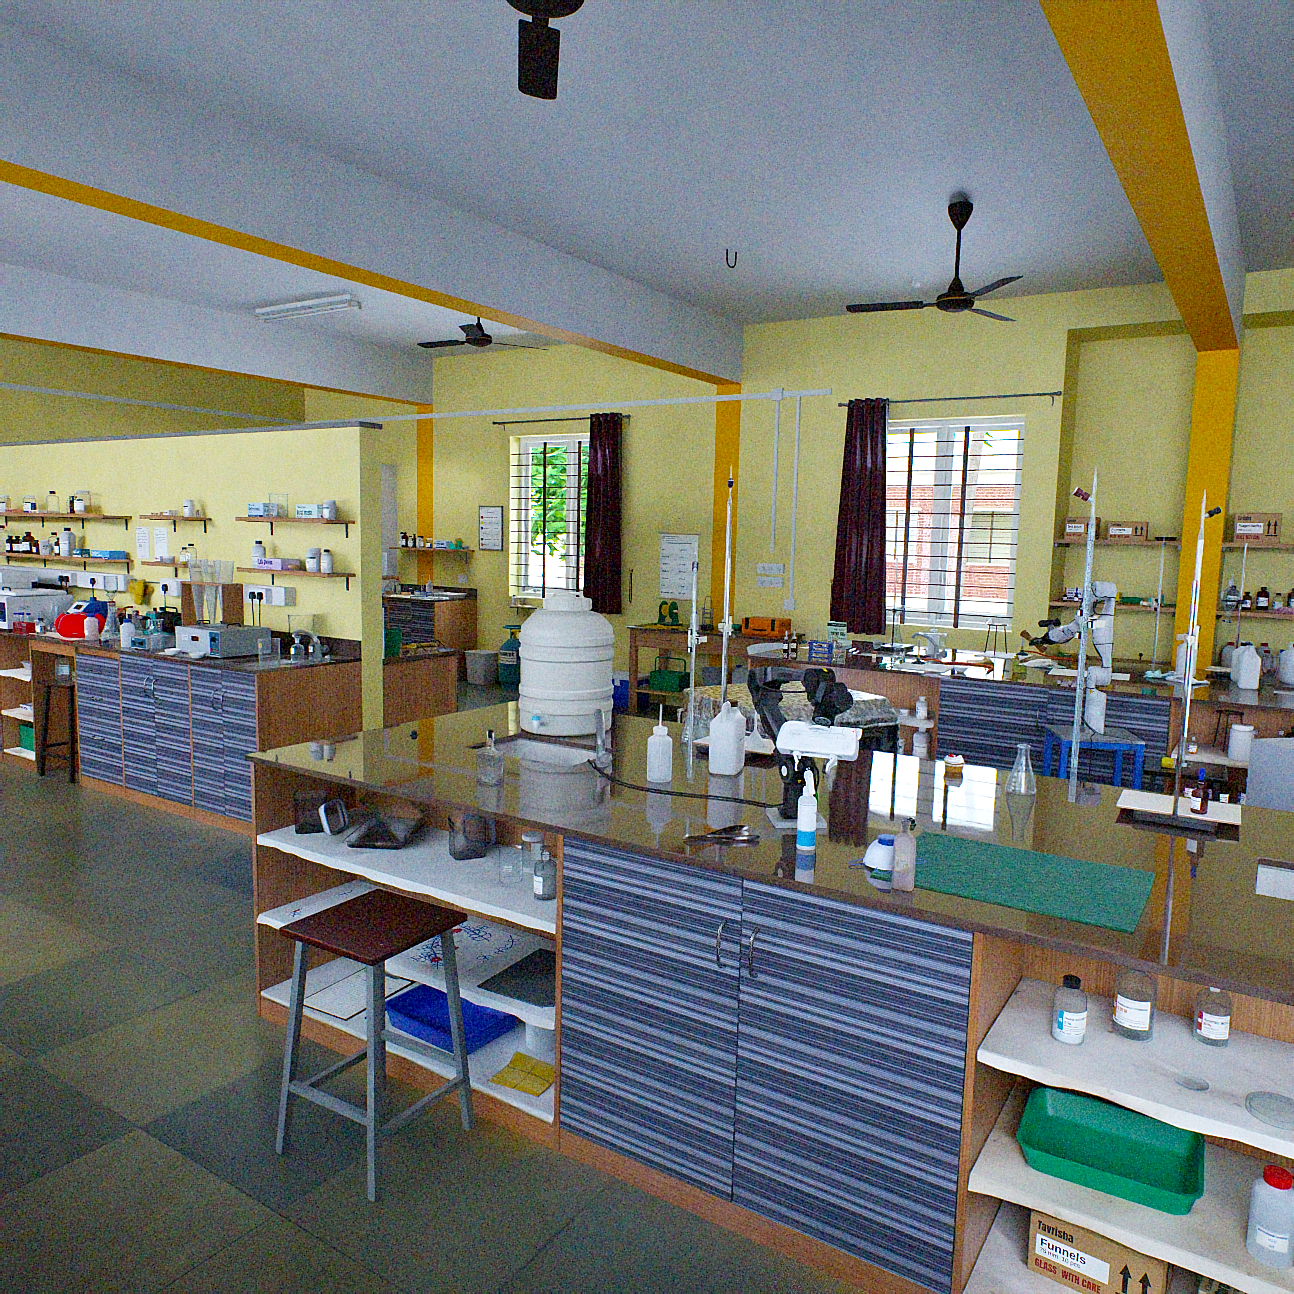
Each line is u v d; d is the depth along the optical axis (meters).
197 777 5.388
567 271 6.570
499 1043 2.979
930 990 2.009
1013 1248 2.168
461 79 4.046
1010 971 2.194
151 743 5.608
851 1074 2.122
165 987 3.477
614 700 9.299
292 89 4.177
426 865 2.963
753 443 8.721
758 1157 2.268
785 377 8.503
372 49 3.809
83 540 7.103
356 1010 3.153
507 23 3.589
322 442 5.616
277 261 6.922
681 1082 2.368
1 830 5.176
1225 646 7.154
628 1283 2.159
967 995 1.968
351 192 5.054
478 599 10.660
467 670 10.466
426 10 3.512
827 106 4.217
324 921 2.555
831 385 8.283
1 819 5.364
